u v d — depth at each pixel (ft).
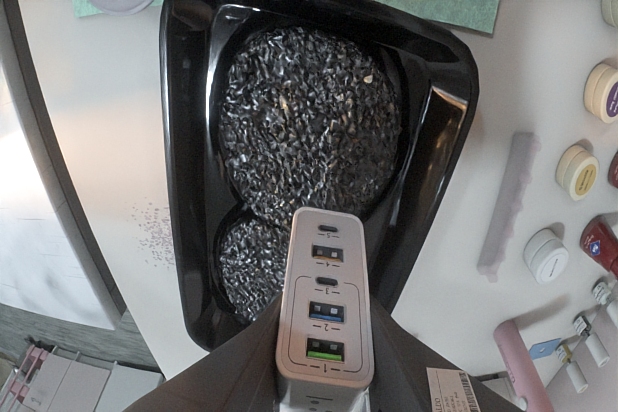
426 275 0.711
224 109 0.475
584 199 0.583
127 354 5.766
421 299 0.755
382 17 0.350
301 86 0.459
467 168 0.564
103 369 5.721
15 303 0.865
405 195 0.556
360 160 0.518
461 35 0.445
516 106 0.494
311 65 0.442
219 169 0.567
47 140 0.594
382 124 0.484
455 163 0.441
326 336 0.267
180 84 0.423
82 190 0.629
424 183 0.501
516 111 0.498
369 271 0.683
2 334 6.563
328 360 0.253
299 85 0.458
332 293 0.300
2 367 8.208
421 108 0.492
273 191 0.549
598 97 0.420
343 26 0.421
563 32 0.417
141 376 5.634
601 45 0.412
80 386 5.328
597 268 0.699
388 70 0.481
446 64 0.410
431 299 0.754
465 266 0.694
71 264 0.708
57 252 0.690
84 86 0.505
